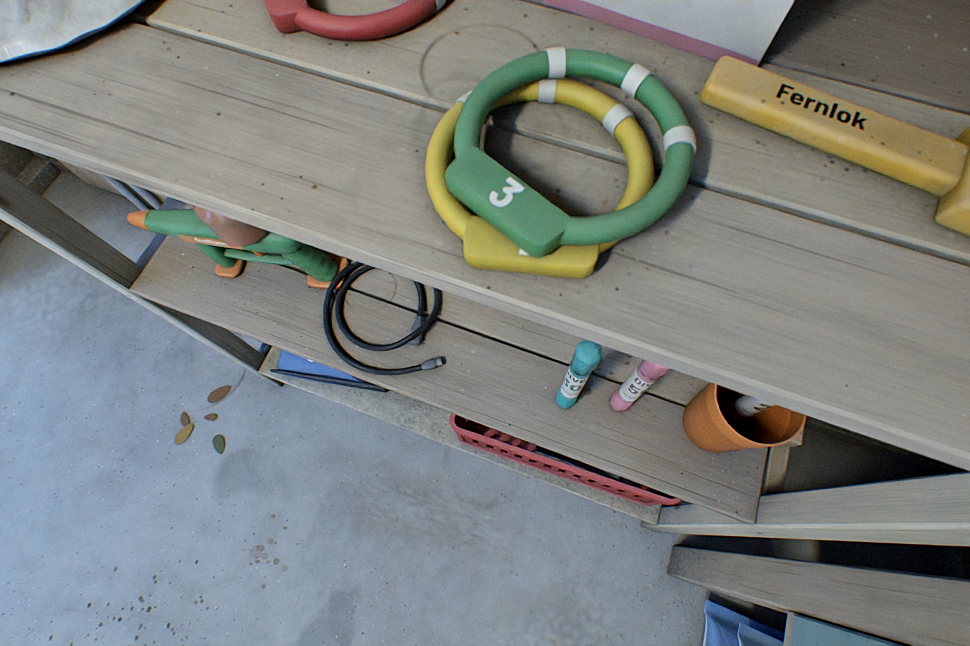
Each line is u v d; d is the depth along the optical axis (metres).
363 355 0.648
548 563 1.029
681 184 0.254
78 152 0.294
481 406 0.623
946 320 0.255
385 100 0.309
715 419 0.508
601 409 0.622
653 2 0.307
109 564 1.026
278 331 0.660
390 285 0.685
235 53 0.324
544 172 0.289
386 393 1.028
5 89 0.312
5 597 1.004
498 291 0.261
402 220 0.277
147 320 1.227
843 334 0.252
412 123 0.302
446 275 0.264
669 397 0.629
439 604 1.001
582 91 0.294
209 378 1.173
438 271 0.265
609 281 0.263
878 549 1.041
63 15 0.318
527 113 0.305
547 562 1.030
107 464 1.100
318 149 0.295
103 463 1.101
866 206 0.280
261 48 0.326
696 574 0.874
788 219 0.277
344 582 1.015
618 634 0.983
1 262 1.286
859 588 0.487
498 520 1.059
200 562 1.028
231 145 0.296
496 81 0.278
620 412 0.620
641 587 1.013
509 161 0.292
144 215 0.596
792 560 0.611
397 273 0.280
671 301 0.259
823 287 0.262
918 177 0.275
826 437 1.126
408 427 1.002
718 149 0.295
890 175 0.282
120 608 0.997
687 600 1.005
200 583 1.014
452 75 0.317
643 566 1.027
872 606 0.464
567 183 0.286
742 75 0.294
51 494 1.076
